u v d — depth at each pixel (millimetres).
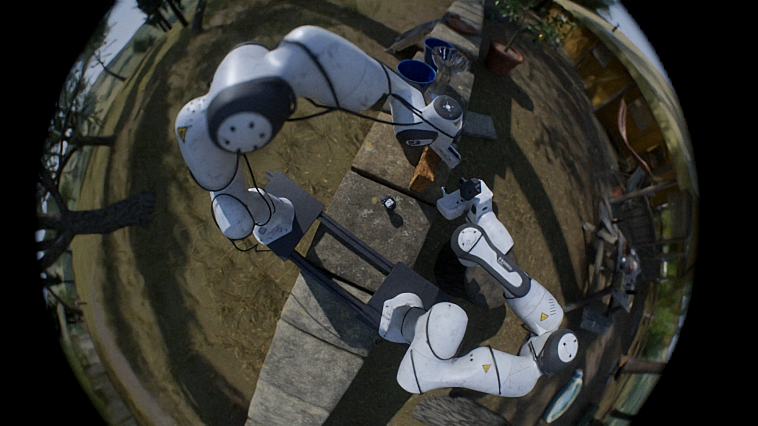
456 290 1171
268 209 565
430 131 408
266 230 662
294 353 709
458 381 279
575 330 1298
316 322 736
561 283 1423
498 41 1494
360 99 253
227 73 139
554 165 1635
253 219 418
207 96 176
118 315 1159
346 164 1595
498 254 388
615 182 1670
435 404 1154
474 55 1005
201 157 215
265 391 661
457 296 1323
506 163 1617
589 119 1878
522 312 344
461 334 334
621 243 751
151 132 1685
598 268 1062
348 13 1897
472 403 1028
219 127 148
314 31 150
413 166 836
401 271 725
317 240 787
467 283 1019
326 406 659
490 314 1399
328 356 710
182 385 1129
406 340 476
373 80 236
